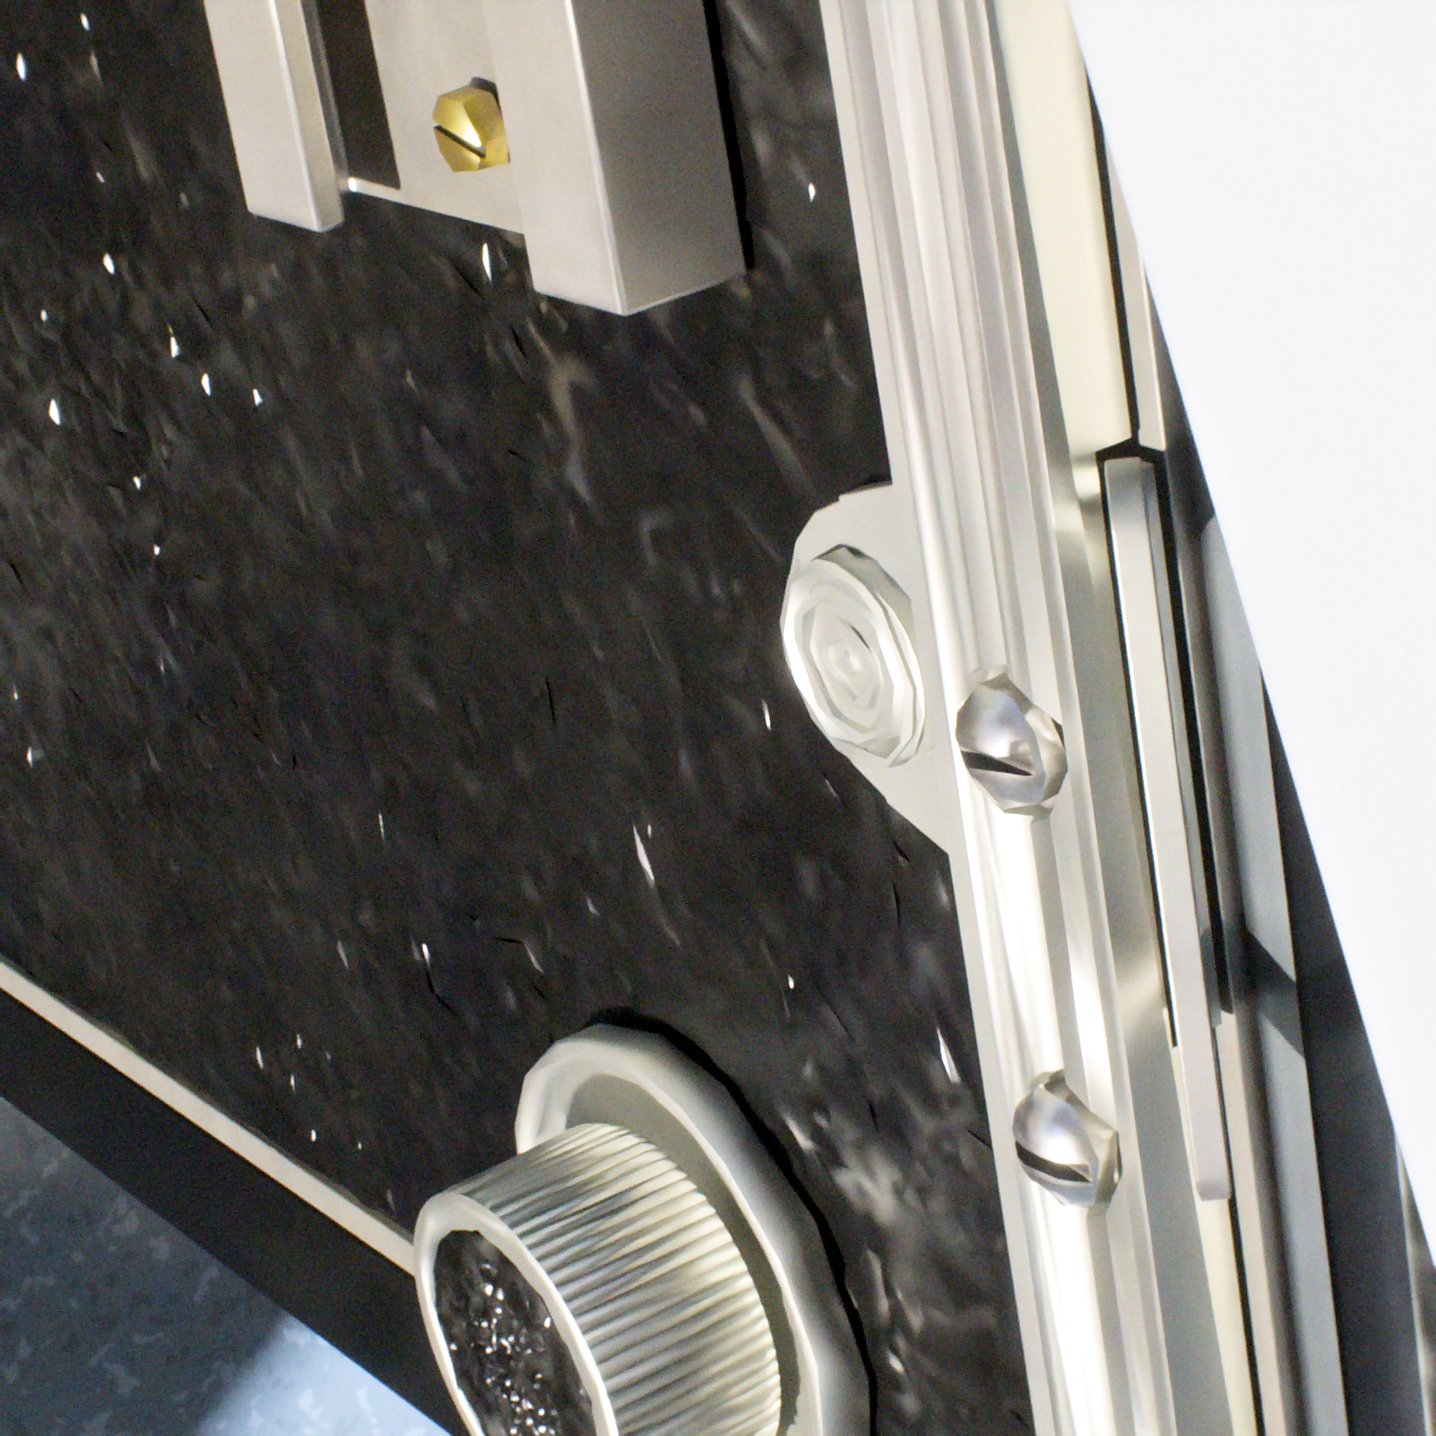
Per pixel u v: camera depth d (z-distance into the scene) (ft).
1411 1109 0.174
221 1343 0.770
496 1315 0.414
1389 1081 0.175
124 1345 0.757
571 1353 0.402
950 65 0.299
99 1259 0.750
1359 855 0.170
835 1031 0.387
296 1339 0.780
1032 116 0.297
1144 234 0.168
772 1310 0.413
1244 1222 0.338
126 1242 0.752
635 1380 0.401
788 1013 0.394
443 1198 0.417
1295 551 0.165
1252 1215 0.336
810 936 0.384
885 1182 0.389
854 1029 0.383
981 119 0.297
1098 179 0.302
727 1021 0.406
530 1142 0.443
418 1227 0.426
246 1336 0.773
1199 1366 0.339
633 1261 0.404
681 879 0.403
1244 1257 0.339
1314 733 0.170
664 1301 0.404
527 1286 0.406
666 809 0.400
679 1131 0.416
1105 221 0.305
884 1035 0.379
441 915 0.458
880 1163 0.388
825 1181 0.400
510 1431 0.422
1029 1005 0.336
